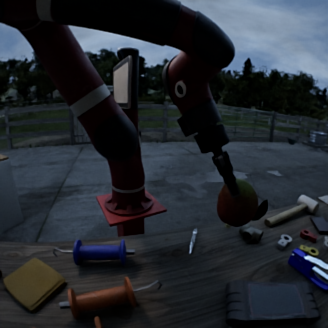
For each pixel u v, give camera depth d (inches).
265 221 27.11
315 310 11.13
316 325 10.82
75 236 69.77
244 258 20.61
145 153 194.42
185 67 13.18
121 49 22.81
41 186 109.06
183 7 9.31
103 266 18.80
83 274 17.38
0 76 1818.58
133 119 26.29
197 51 10.65
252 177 141.40
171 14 8.92
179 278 17.98
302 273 17.03
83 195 102.67
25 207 84.52
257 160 189.28
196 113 15.67
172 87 15.73
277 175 147.95
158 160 172.94
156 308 14.56
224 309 14.38
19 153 178.91
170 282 17.46
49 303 13.17
